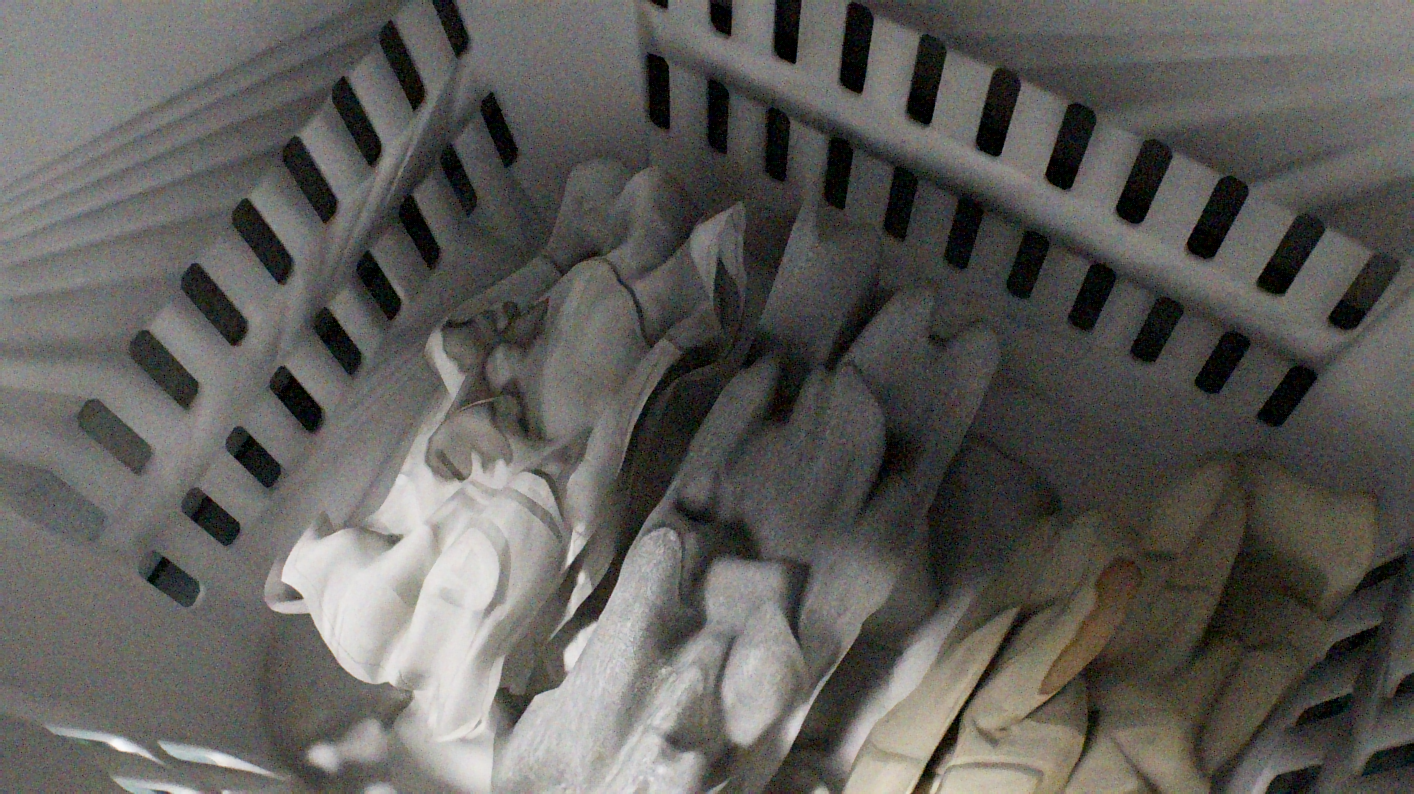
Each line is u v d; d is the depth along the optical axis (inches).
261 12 17.74
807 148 23.29
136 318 18.16
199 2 16.68
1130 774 16.08
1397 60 15.37
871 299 20.76
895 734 18.06
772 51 21.90
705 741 17.78
